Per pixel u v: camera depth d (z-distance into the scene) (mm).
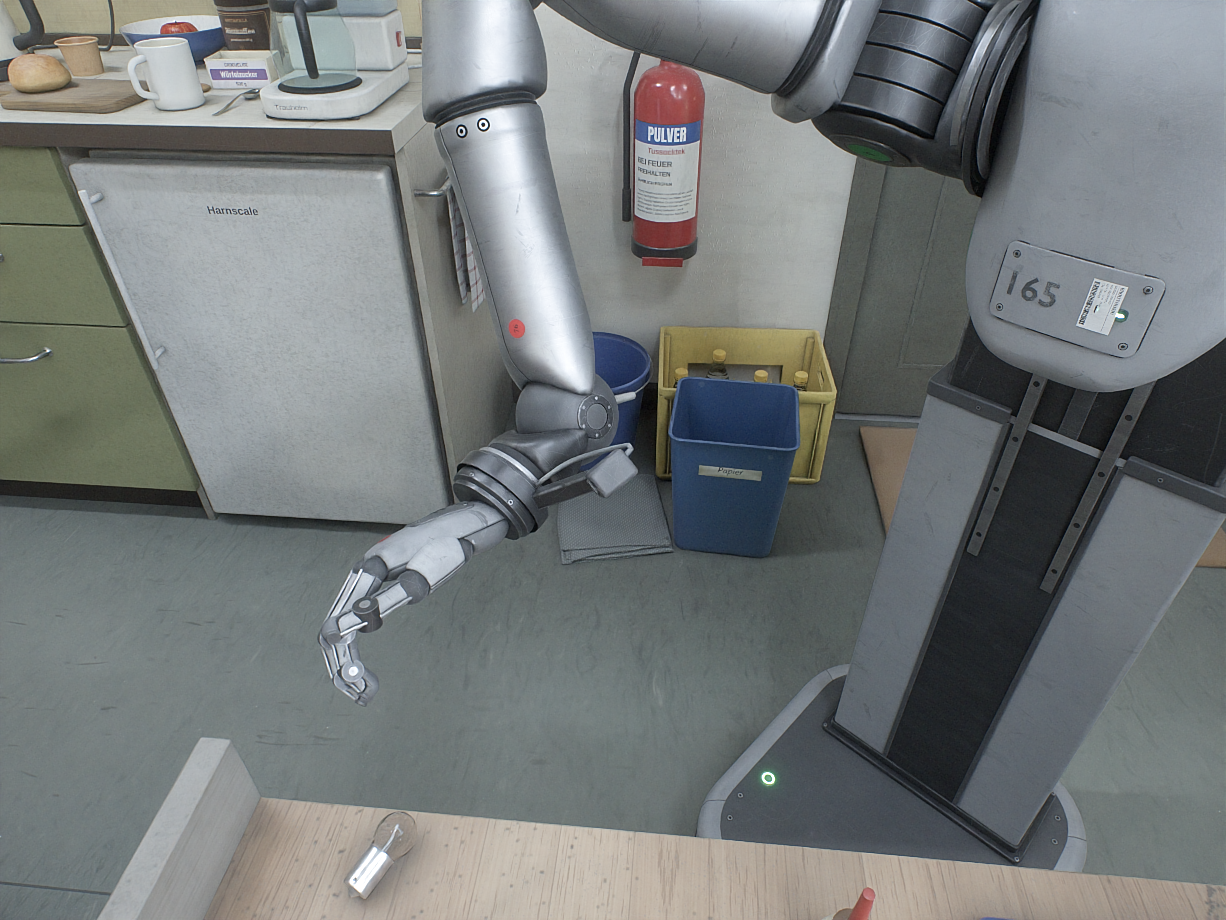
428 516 476
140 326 1454
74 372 1590
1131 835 1245
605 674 1494
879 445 2027
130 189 1334
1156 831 1250
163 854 380
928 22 478
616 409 528
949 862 433
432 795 1306
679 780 1324
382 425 1594
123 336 1524
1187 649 1529
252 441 1654
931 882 425
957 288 1907
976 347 720
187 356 1536
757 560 1728
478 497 487
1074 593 757
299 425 1615
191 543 1784
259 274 1410
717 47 485
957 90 481
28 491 1904
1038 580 778
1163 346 450
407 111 1289
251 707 1442
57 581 1694
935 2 474
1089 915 411
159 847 383
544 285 487
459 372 1657
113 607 1635
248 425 1628
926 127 494
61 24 1725
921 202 1790
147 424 1656
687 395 1746
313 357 1508
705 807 1037
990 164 510
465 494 499
